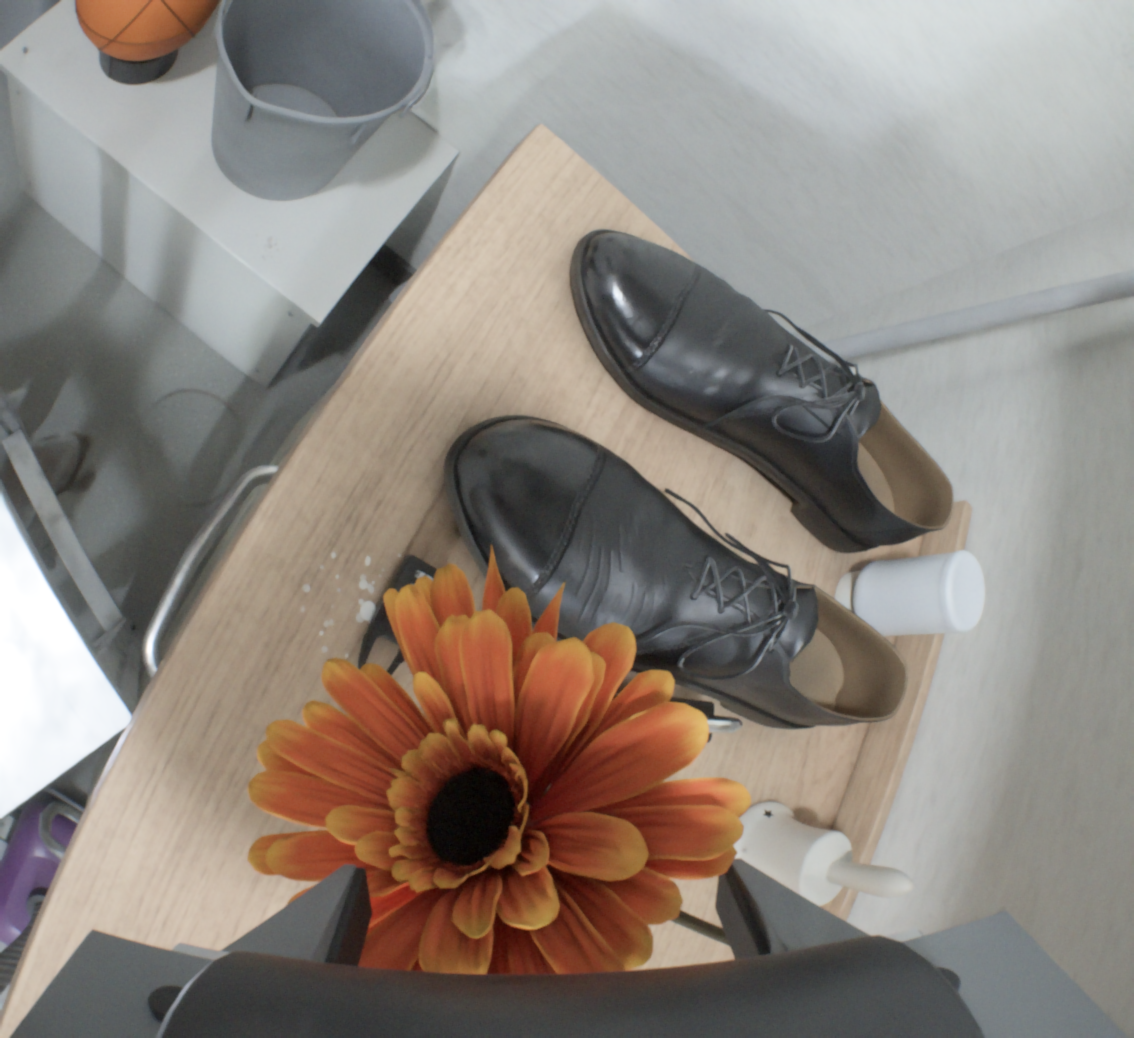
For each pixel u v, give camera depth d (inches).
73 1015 2.00
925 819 17.88
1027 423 23.65
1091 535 18.90
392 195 37.91
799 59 27.37
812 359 18.00
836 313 38.52
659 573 15.17
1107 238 24.42
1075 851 13.48
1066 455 21.37
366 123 27.79
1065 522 20.03
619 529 15.33
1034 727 16.91
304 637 13.32
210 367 46.09
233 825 11.75
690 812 5.34
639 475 16.41
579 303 17.55
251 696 12.54
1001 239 29.45
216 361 46.37
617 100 33.39
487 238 17.07
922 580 18.33
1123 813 13.02
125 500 41.60
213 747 11.93
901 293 34.81
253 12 28.45
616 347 17.54
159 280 41.10
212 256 35.32
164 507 42.93
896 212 31.40
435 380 15.76
